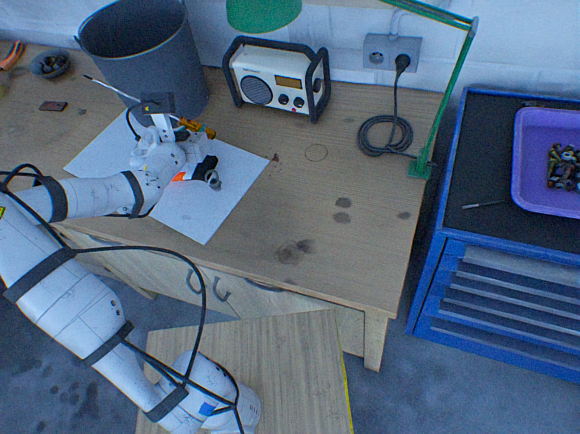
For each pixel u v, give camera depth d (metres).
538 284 0.883
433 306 1.229
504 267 0.843
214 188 1.048
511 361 1.409
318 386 0.848
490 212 0.875
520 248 0.827
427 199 1.611
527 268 0.828
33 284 0.509
